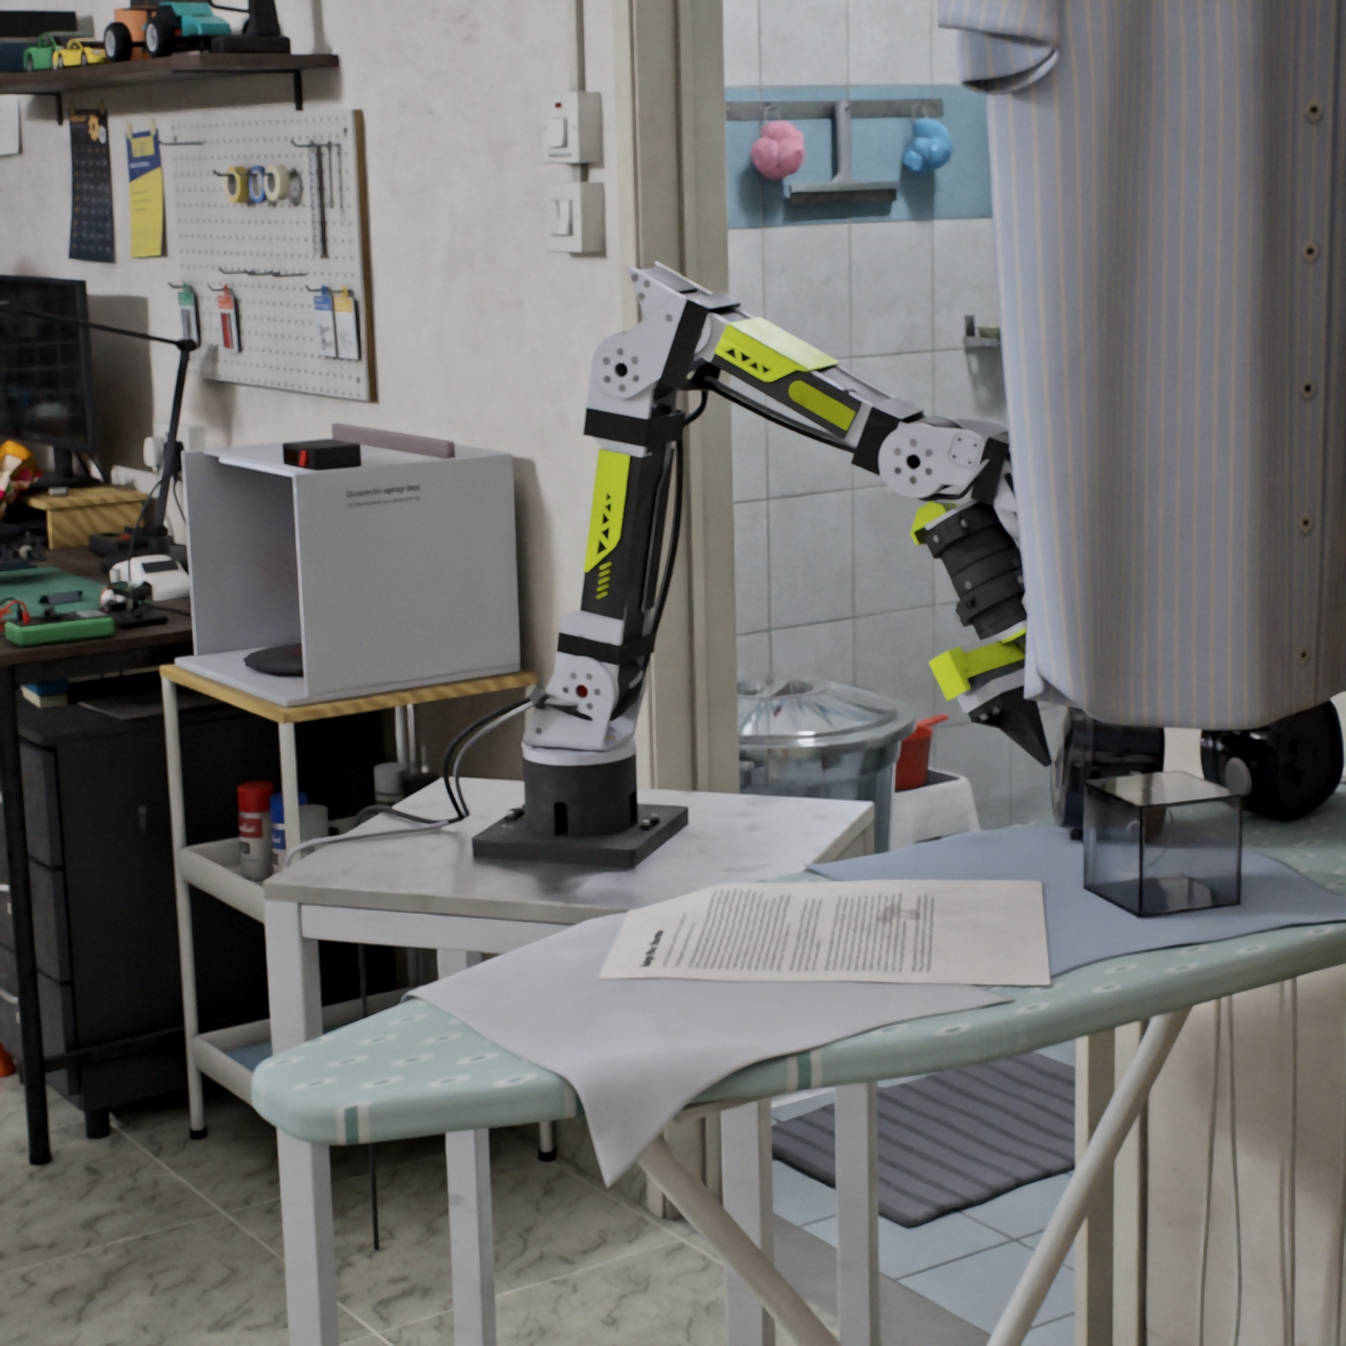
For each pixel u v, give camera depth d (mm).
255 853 3549
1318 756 1918
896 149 4775
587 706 2038
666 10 3073
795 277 4690
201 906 3715
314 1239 2056
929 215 4843
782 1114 3718
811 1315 1603
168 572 3923
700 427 3182
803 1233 3308
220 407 4233
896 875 1788
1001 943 1627
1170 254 1511
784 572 4781
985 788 5150
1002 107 1451
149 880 3662
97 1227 3388
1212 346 1525
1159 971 1568
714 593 3245
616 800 2059
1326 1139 2356
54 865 3580
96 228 4568
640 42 3059
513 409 3425
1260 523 1562
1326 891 1724
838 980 1559
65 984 3628
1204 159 1503
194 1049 3642
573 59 3162
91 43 4034
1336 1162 2350
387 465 3281
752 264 4632
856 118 4713
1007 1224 3320
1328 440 1611
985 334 4908
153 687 3852
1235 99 1501
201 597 3547
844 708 4016
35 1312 3142
